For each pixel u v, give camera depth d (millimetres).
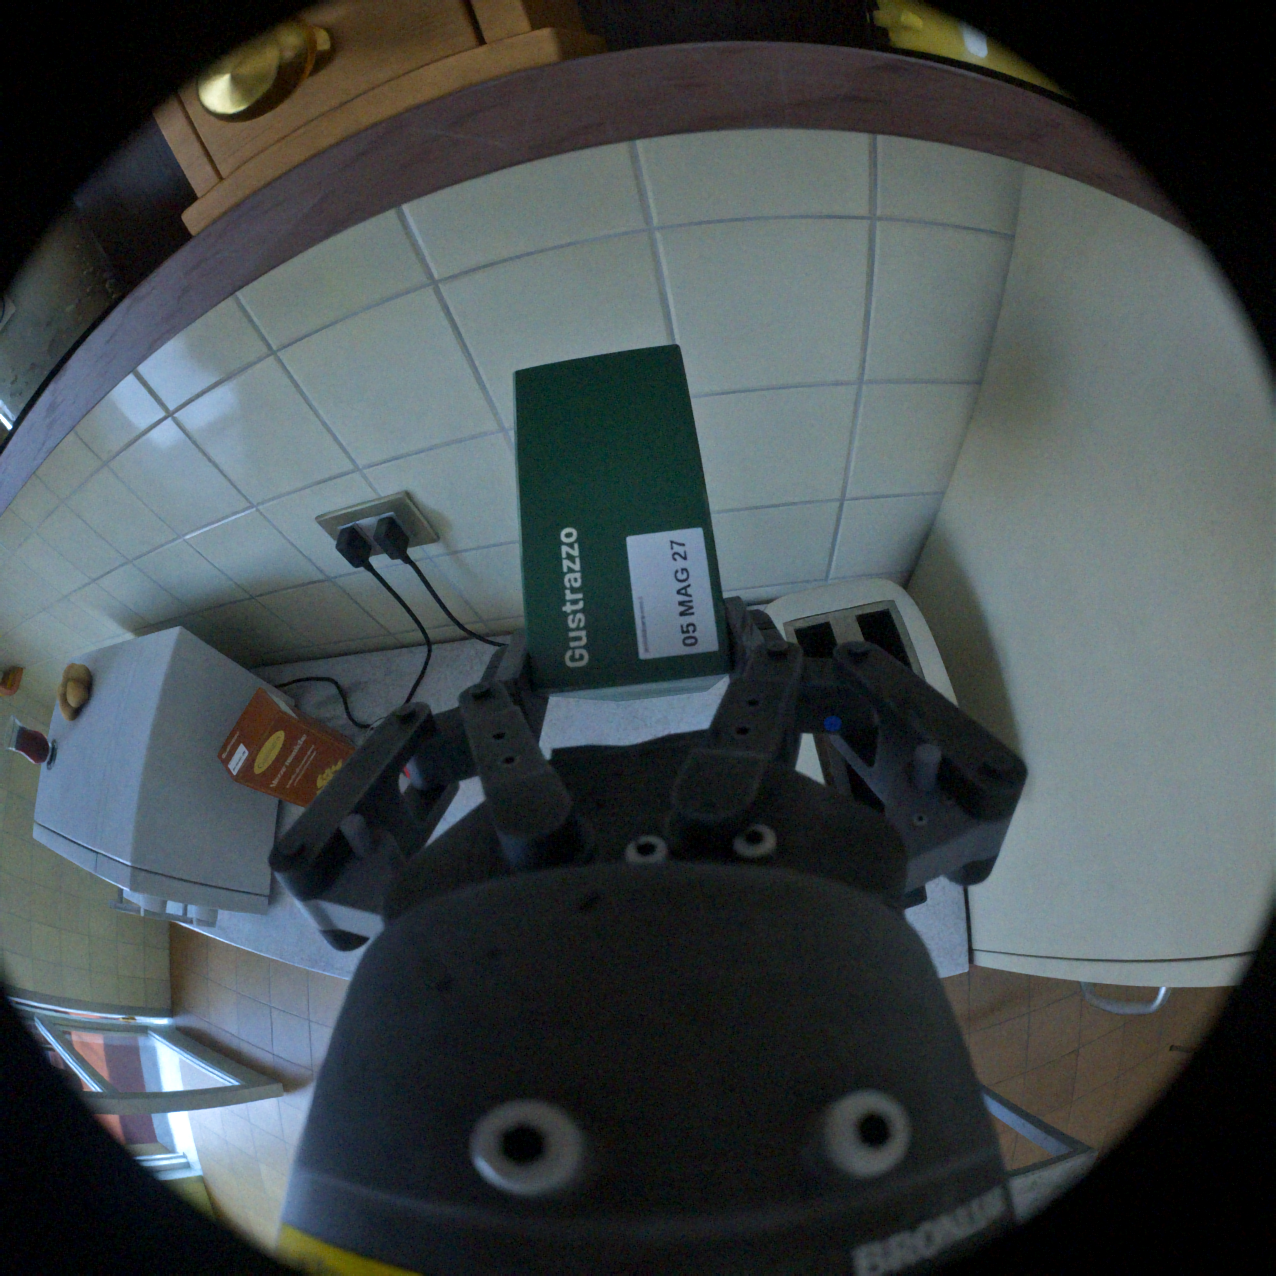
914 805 81
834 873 66
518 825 74
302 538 537
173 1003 1335
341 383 367
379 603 667
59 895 991
